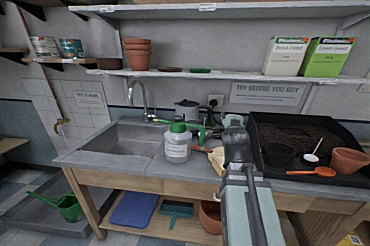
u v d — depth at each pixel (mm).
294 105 1019
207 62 971
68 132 1427
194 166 716
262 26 842
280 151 743
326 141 788
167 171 683
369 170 652
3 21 1023
